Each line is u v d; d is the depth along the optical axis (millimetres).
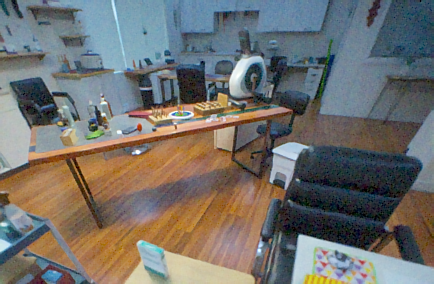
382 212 1016
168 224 2081
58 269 1372
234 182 2643
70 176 2798
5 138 2594
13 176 2815
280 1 4894
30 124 3188
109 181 2694
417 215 2140
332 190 1053
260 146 3453
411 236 949
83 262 1748
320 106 5205
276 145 3476
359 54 3932
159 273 839
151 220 2128
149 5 4850
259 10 5290
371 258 801
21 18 2815
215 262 1733
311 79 5440
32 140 1662
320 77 5346
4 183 2686
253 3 5087
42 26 3076
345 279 730
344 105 4487
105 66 4258
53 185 2637
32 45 3020
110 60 4323
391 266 773
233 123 1966
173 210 2243
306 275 741
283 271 1034
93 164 3046
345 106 4497
